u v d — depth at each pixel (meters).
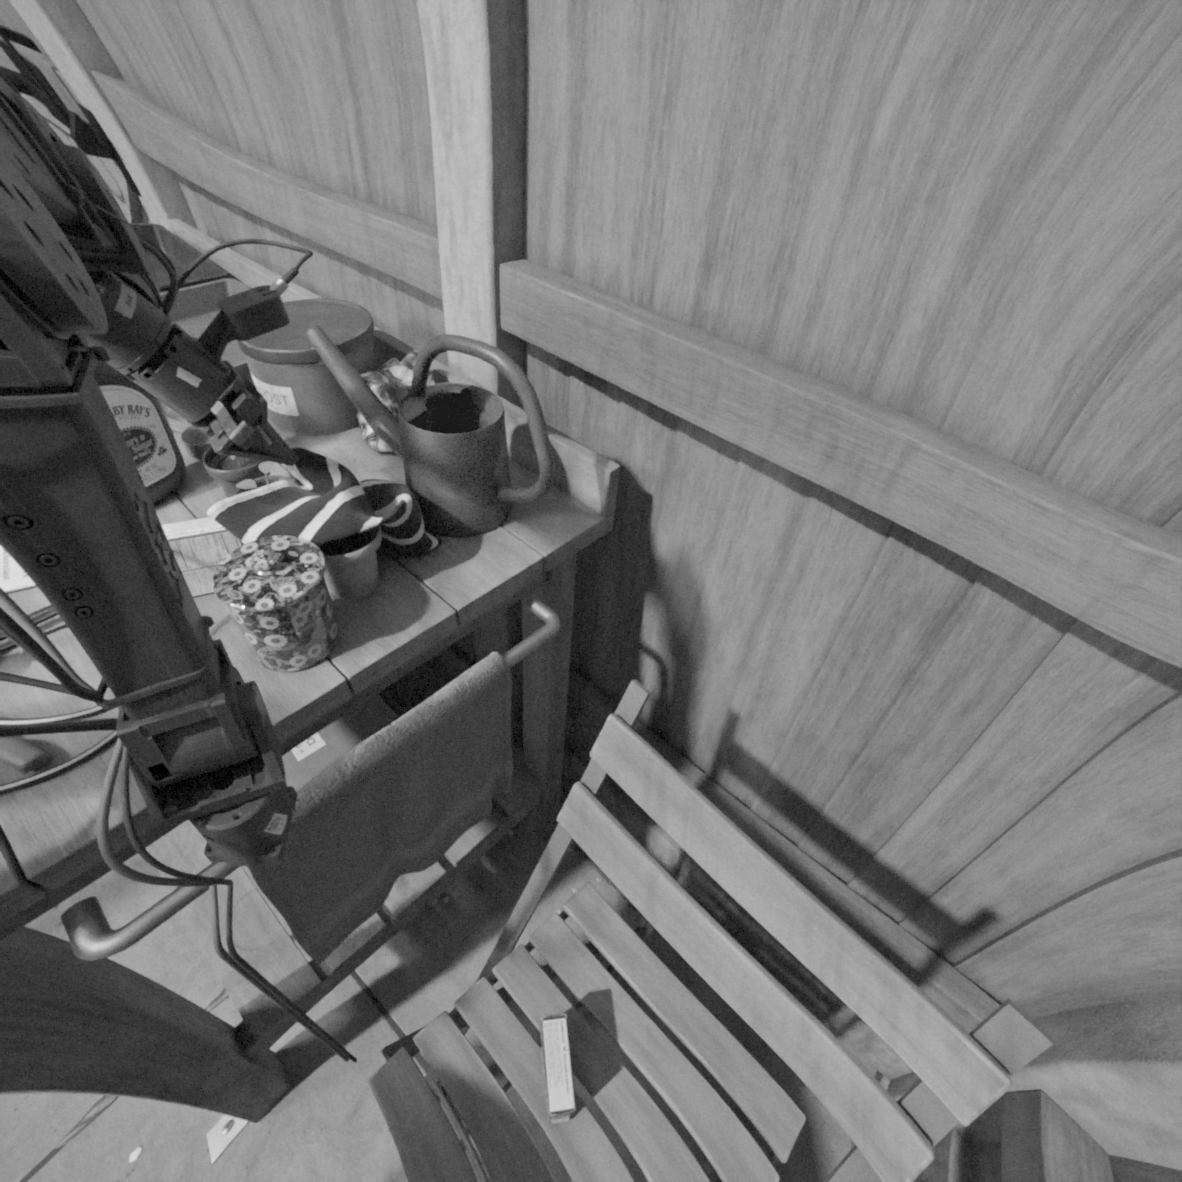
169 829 0.536
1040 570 0.475
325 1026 1.049
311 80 0.842
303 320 0.799
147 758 0.354
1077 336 0.425
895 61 0.422
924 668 0.636
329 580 0.606
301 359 0.741
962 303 0.463
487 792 0.742
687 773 1.002
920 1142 0.479
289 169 0.991
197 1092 0.787
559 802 1.257
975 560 0.508
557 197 0.666
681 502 0.755
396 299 0.965
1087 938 0.662
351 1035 1.043
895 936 0.844
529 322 0.726
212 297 1.065
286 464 0.600
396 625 0.603
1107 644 0.504
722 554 0.749
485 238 0.691
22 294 0.235
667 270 0.620
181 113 1.143
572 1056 0.678
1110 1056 0.669
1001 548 0.489
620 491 0.819
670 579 0.838
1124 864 0.597
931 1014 0.461
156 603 0.313
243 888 0.975
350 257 0.914
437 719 0.593
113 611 0.305
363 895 0.654
